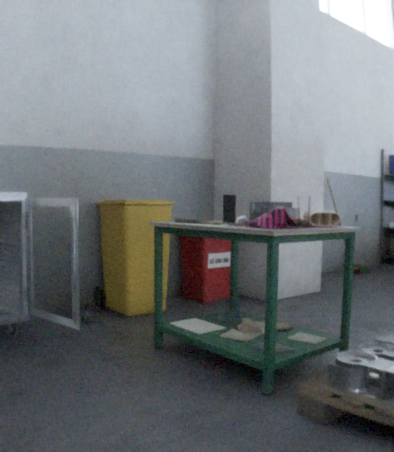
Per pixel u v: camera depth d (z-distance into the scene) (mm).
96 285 3991
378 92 6784
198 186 4643
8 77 3376
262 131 4209
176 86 4403
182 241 4303
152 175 4295
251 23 4252
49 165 3659
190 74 4500
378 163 6828
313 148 4513
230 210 2686
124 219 3484
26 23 3419
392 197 7158
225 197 2686
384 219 7018
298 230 2102
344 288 2457
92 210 3930
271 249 2040
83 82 3793
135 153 4166
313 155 4518
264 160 4204
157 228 2744
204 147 4664
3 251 3016
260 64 4189
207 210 4733
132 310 3579
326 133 5941
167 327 2712
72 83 3730
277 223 2159
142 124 4192
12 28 3350
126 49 4029
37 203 2757
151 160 4278
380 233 6958
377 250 6927
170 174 4422
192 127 4555
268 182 4175
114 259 3645
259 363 2113
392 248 6883
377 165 6810
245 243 4432
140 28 4103
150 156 4268
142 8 4097
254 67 4252
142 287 3619
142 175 4227
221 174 4672
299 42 4324
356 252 6537
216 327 2724
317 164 4565
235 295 3171
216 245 4158
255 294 4343
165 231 2681
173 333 2651
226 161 4607
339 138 6134
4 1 3277
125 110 4071
